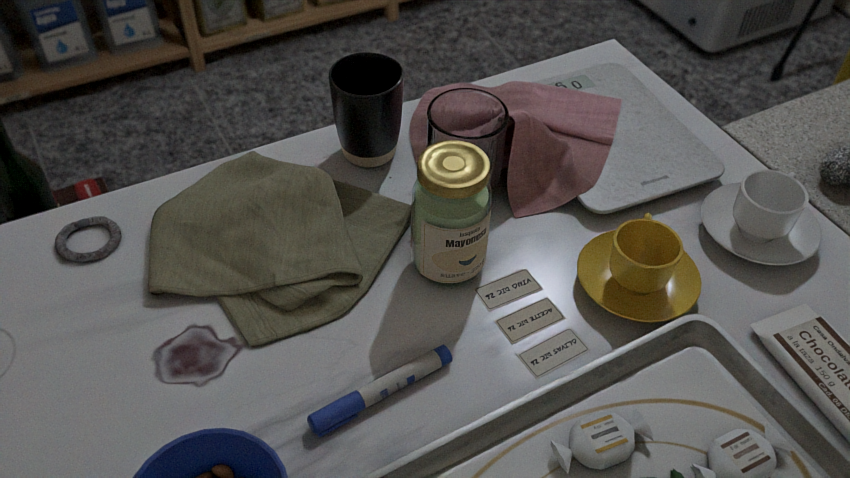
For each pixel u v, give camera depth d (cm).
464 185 68.7
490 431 66.5
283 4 255.0
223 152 226.0
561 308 76.4
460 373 71.3
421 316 75.4
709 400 69.5
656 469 65.1
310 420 66.0
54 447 65.8
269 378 70.5
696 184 86.0
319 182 79.8
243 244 77.6
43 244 80.6
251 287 75.5
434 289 77.6
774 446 65.5
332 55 258.3
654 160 88.1
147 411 68.2
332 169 88.8
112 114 236.2
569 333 74.4
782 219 77.5
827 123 95.8
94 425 67.2
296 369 71.2
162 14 257.7
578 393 69.6
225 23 250.0
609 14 277.5
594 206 83.1
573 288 78.1
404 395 69.6
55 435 66.5
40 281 77.4
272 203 78.9
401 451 66.1
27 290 76.6
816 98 99.0
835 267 80.5
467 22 272.7
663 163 87.8
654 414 68.5
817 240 80.6
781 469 65.4
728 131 94.6
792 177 80.3
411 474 64.0
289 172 81.3
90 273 78.2
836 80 180.3
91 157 223.5
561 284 78.4
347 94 80.9
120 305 75.6
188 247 79.0
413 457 63.3
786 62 260.1
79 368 70.9
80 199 136.6
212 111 238.1
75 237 81.3
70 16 227.5
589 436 64.6
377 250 79.7
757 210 77.8
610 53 104.7
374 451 66.0
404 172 88.7
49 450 65.6
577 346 73.4
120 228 82.3
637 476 64.7
